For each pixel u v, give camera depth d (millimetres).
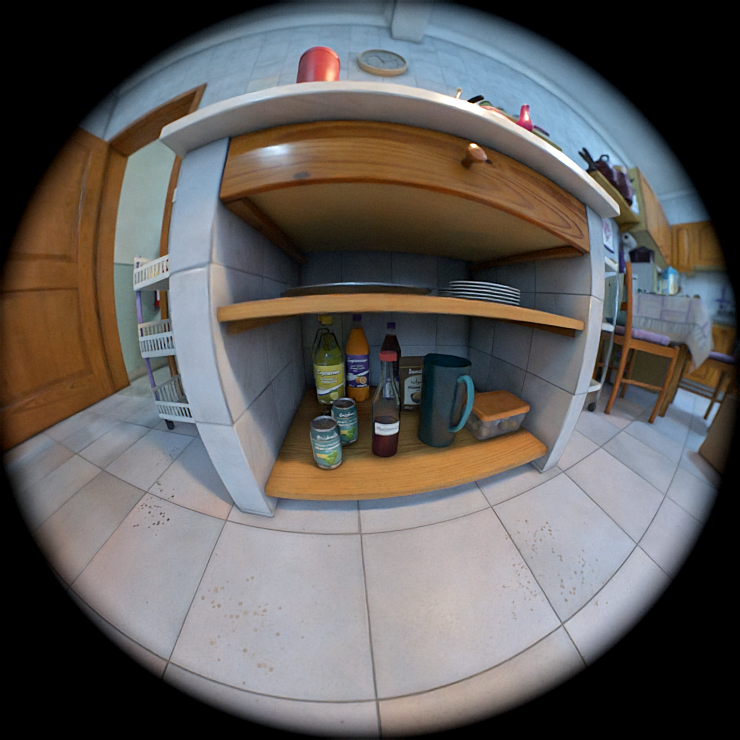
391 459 455
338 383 601
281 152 163
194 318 221
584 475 332
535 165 167
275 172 174
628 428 420
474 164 182
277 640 100
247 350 345
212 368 245
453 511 370
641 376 735
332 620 149
